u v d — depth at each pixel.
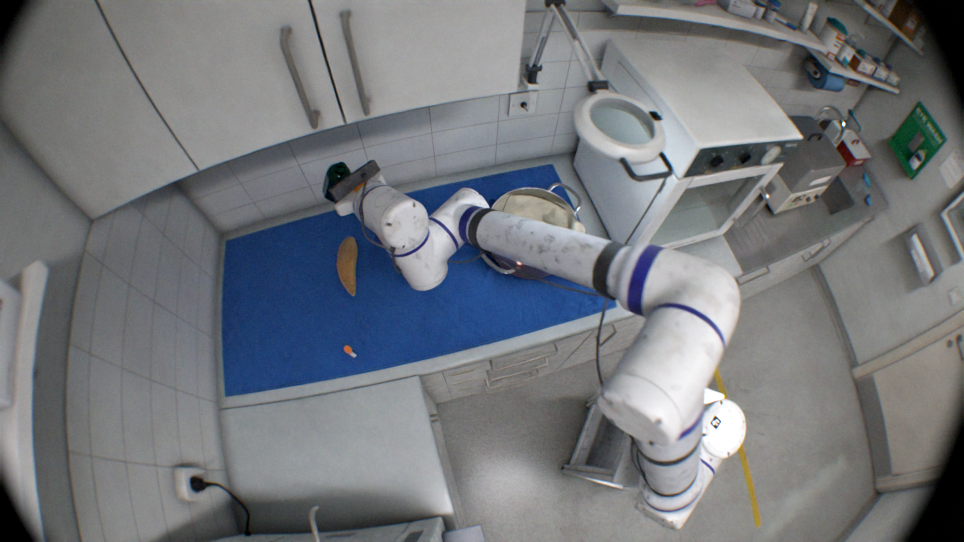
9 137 0.253
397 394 0.931
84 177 0.435
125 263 0.626
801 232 1.166
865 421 1.494
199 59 0.390
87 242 0.497
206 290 0.997
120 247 0.613
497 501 1.543
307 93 0.516
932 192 0.890
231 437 0.851
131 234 0.662
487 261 0.967
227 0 0.336
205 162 0.550
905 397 1.129
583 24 0.839
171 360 0.734
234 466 0.813
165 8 0.298
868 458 1.352
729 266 1.095
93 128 0.375
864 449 1.395
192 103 0.444
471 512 1.518
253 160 0.951
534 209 1.130
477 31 0.502
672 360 0.391
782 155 0.743
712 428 0.761
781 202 1.126
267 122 0.534
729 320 0.417
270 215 1.172
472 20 0.483
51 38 0.209
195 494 0.596
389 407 0.915
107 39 0.279
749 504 1.410
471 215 0.808
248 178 1.001
